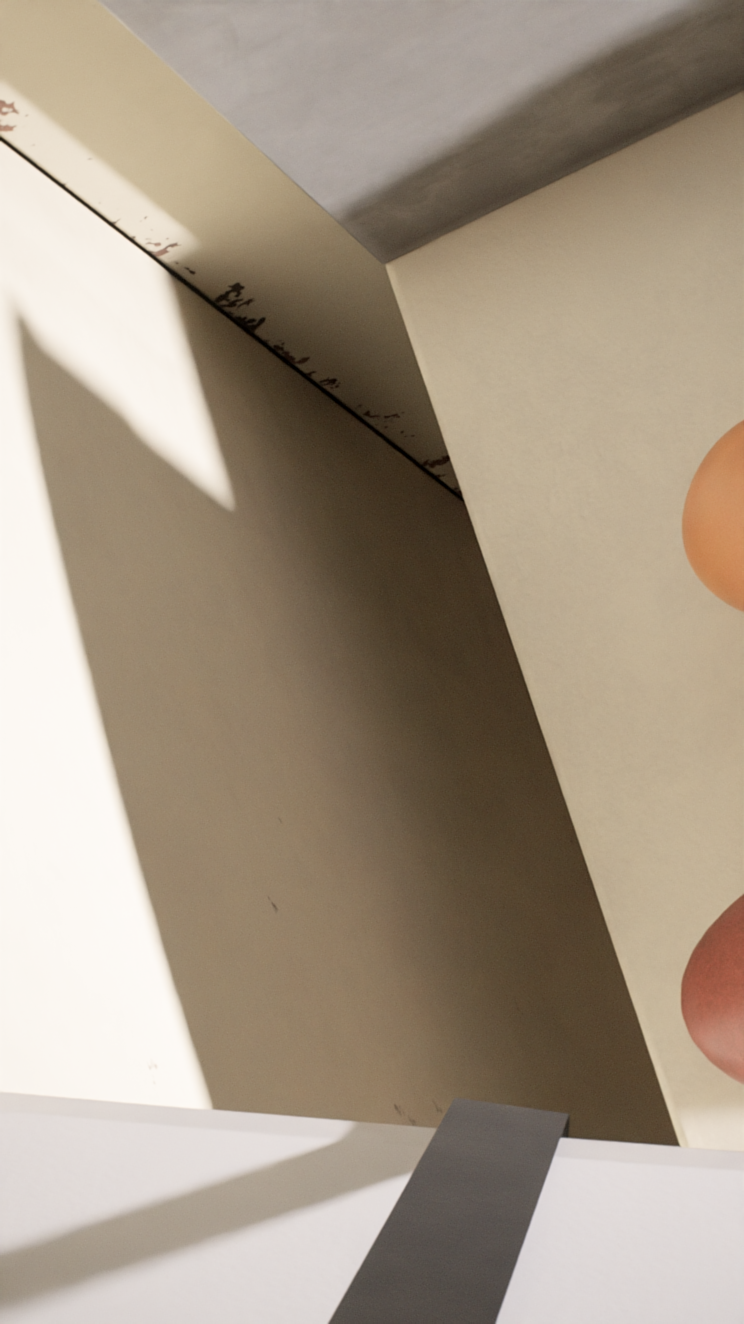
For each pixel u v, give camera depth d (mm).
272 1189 155
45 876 476
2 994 443
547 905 768
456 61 605
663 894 612
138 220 661
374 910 630
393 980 622
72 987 468
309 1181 157
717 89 649
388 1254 133
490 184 660
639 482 639
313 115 609
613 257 657
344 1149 161
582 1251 151
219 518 643
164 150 635
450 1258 134
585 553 641
